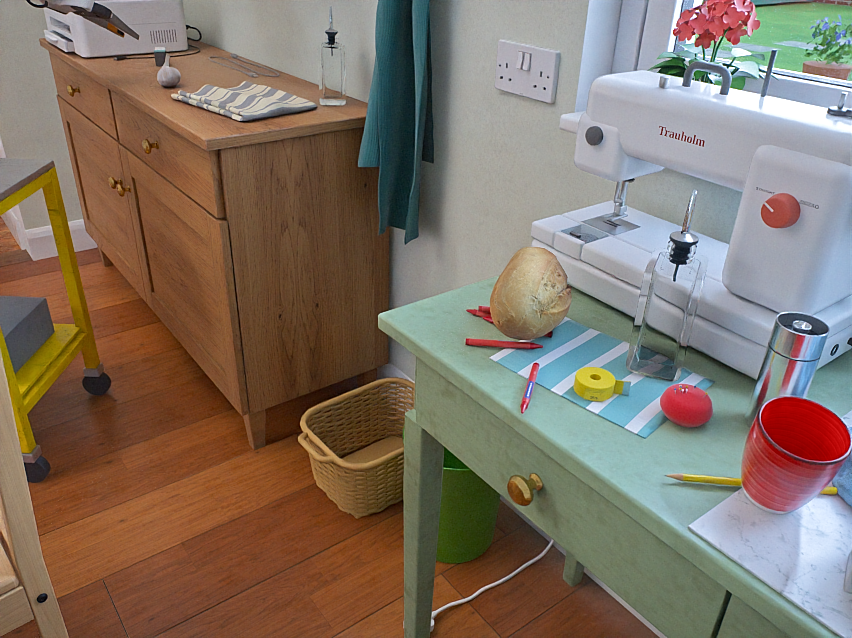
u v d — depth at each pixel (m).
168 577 1.447
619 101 0.867
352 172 1.603
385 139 1.503
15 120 2.496
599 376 0.765
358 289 1.755
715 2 0.945
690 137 0.803
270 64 2.034
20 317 1.698
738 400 0.765
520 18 1.236
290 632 1.346
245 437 1.839
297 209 1.557
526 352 0.834
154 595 1.408
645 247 0.929
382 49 1.418
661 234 0.969
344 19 1.671
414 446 0.976
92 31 2.000
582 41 1.144
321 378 1.801
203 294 1.709
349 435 1.775
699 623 0.635
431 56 1.455
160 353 2.175
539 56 1.212
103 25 1.784
